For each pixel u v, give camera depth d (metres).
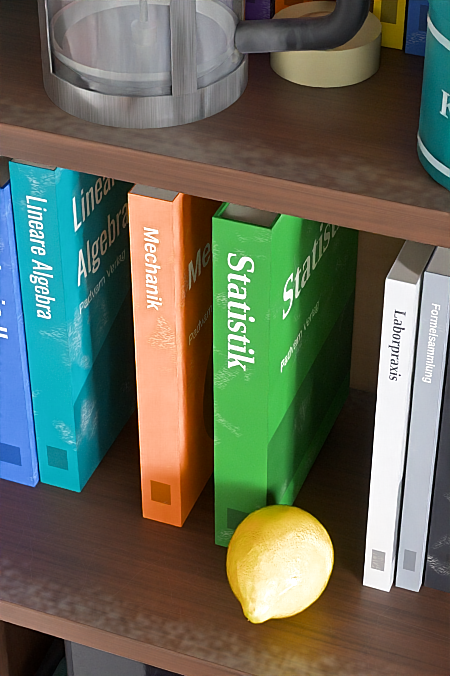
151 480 0.967
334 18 0.696
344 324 1.024
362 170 0.689
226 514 0.951
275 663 0.895
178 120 0.719
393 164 0.693
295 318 0.901
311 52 0.739
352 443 1.044
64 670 1.251
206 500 1.001
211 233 0.910
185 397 0.932
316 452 1.030
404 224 0.673
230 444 0.915
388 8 0.769
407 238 0.676
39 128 0.718
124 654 0.919
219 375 0.887
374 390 1.085
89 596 0.936
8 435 0.991
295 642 0.907
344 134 0.714
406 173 0.687
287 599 0.888
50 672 1.251
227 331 0.866
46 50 0.724
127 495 1.005
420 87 0.749
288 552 0.887
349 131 0.716
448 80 0.647
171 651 0.902
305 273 0.900
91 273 0.944
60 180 0.871
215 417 0.907
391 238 1.007
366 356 1.070
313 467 1.026
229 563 0.904
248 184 0.691
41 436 0.989
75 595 0.936
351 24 0.693
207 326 0.942
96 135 0.713
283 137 0.712
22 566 0.955
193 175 0.699
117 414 1.041
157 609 0.927
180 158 0.698
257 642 0.907
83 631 0.920
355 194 0.674
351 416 1.066
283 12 0.769
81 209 0.908
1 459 1.007
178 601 0.932
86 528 0.981
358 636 0.911
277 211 0.693
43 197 0.874
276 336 0.871
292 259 0.866
